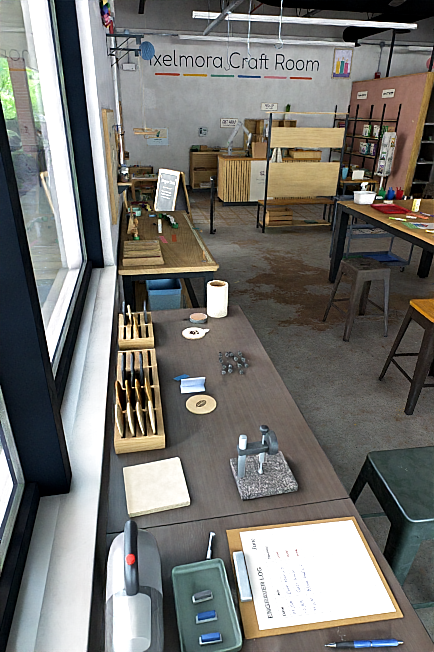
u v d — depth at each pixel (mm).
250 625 789
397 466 1486
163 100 9508
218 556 914
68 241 2388
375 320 3933
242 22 9197
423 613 1623
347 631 785
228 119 9921
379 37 9819
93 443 1156
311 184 6542
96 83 2108
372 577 872
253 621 795
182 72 9333
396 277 4983
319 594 840
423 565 1797
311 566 892
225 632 777
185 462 1158
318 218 7747
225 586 851
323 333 3686
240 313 2024
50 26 1945
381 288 4661
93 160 2227
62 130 2139
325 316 3852
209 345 1742
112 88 4445
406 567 1362
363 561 903
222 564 879
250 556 910
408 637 777
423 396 2878
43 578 821
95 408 1292
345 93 10143
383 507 1426
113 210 2595
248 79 9631
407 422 2632
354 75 10001
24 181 11279
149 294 3512
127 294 2815
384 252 5434
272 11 9208
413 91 7956
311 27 9478
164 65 9212
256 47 9378
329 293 4511
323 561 902
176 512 1013
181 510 1018
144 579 765
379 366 3214
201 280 4809
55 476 973
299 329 3748
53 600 784
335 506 1035
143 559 799
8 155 702
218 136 10054
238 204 8670
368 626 793
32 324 800
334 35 9632
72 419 1245
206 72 9417
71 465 1083
